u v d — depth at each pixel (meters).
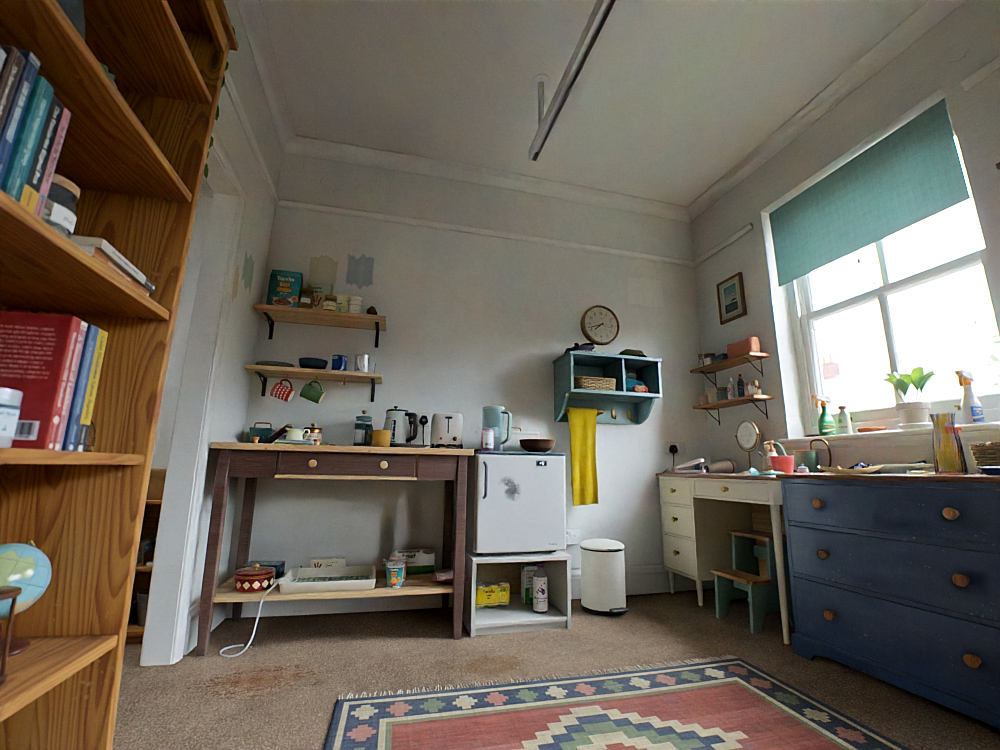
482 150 2.761
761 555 2.326
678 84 2.243
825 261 2.300
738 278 2.839
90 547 0.756
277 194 2.614
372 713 1.319
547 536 2.149
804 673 1.607
